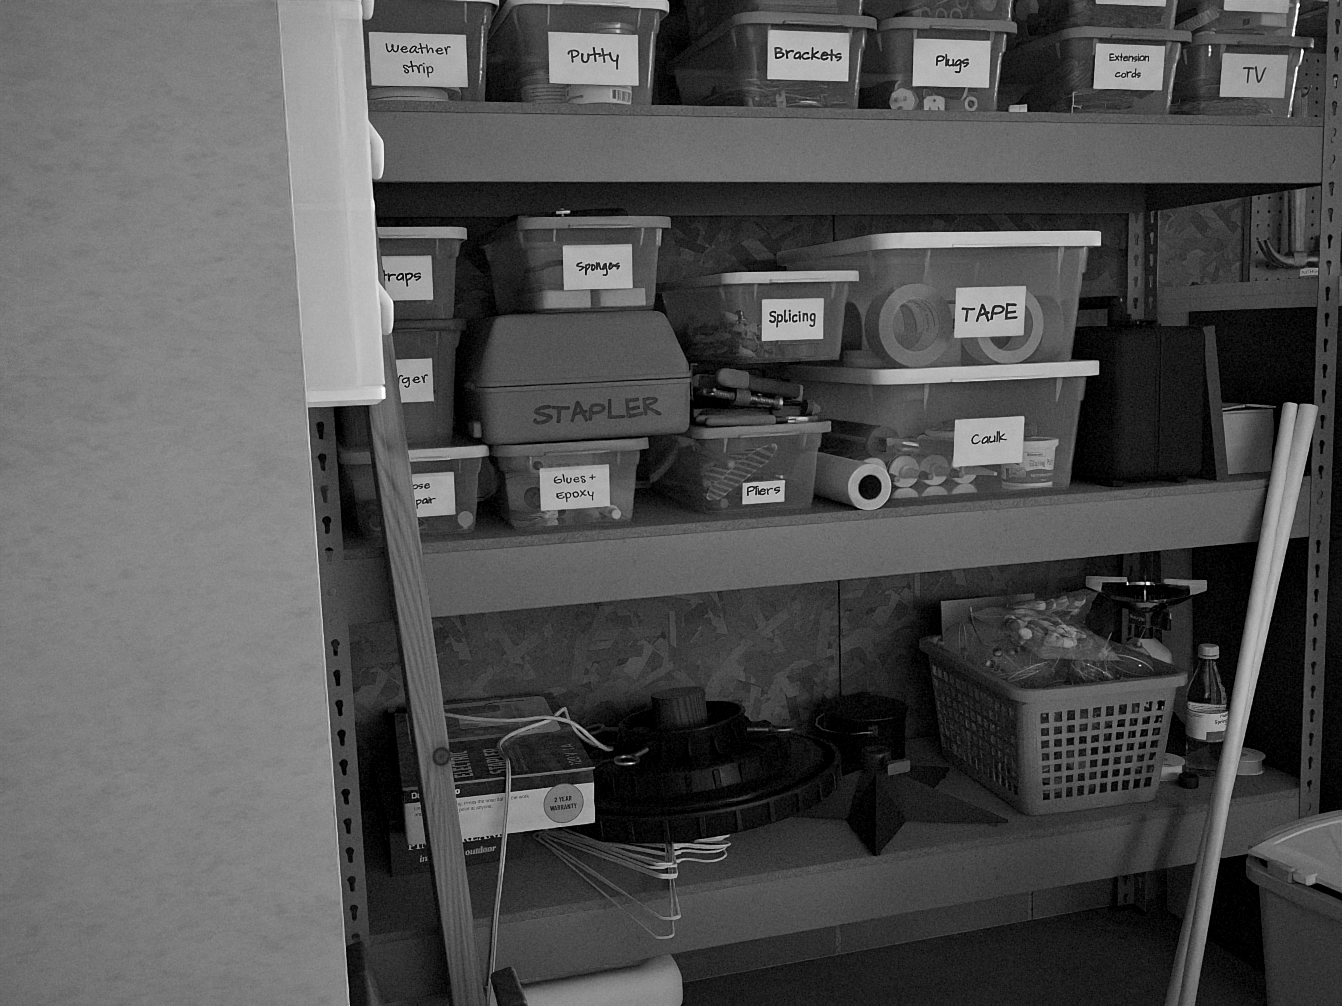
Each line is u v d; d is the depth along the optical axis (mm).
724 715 2074
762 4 1684
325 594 1567
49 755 585
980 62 1762
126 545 584
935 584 2359
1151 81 1858
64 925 596
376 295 669
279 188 584
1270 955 1383
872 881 1838
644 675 2218
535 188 2033
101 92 558
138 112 563
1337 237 1929
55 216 559
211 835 610
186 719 600
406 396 1672
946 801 1955
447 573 1610
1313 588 1997
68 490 574
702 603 2233
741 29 1725
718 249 2163
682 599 2221
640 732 1936
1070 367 1843
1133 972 2295
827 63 1705
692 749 1920
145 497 583
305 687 614
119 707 591
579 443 1645
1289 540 2096
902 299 1854
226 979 620
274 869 621
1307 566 2065
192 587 594
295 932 627
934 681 2214
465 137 1552
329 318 657
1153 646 2248
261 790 614
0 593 571
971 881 1886
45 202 557
